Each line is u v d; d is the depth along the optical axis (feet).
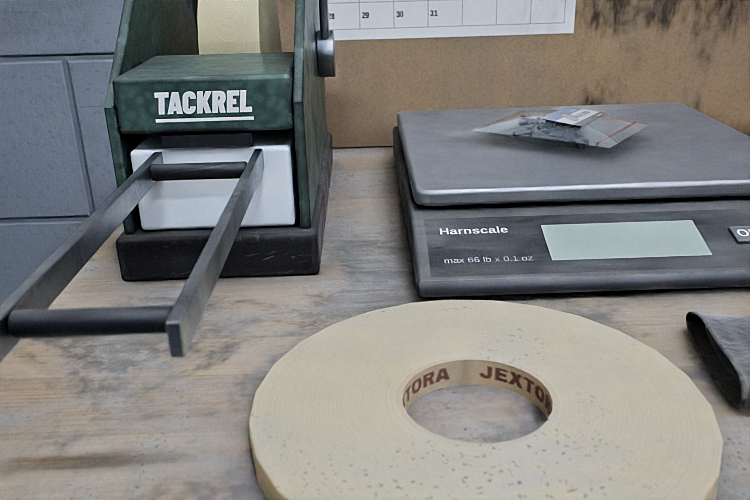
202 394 1.379
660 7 2.846
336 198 2.434
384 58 2.892
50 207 3.169
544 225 1.819
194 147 1.760
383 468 1.089
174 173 1.648
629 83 2.952
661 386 1.270
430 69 2.912
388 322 1.510
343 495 1.038
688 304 1.667
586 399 1.240
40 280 1.090
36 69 2.953
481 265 1.711
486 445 1.133
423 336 1.453
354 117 2.976
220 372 1.449
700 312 1.630
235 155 1.779
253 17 2.087
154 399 1.368
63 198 3.155
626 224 1.816
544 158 2.107
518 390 1.351
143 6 1.983
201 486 1.143
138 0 1.941
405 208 2.079
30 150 3.074
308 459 1.113
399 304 1.703
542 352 1.385
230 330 1.608
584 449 1.118
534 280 1.680
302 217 1.836
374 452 1.124
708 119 2.500
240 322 1.641
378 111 2.969
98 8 2.873
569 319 1.502
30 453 1.230
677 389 1.261
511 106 2.975
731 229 1.784
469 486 1.048
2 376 1.458
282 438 1.162
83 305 1.741
